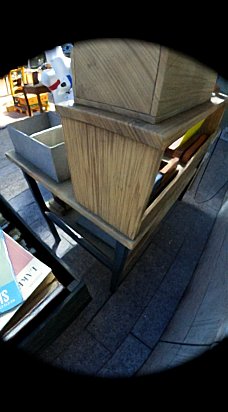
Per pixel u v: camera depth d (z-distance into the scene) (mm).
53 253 410
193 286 855
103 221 372
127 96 175
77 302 402
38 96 1958
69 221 803
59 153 405
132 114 186
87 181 315
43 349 405
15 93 5221
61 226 802
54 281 350
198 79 215
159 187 400
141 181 221
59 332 437
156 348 703
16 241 407
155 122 176
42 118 592
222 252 754
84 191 349
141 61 139
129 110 185
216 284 599
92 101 211
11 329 254
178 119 201
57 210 819
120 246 447
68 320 440
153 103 162
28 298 312
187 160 558
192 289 838
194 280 908
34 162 505
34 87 1847
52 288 341
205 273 806
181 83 175
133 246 338
